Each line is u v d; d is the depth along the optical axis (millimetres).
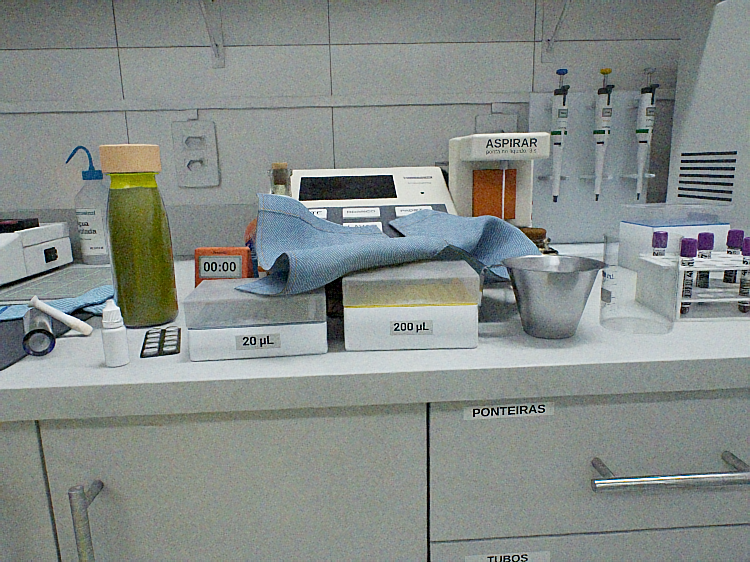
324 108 1078
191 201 1102
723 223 805
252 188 1103
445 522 526
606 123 976
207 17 961
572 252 977
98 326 615
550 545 537
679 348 496
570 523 533
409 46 1062
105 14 1022
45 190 1083
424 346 509
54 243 952
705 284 620
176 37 1037
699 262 591
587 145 1042
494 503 524
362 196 780
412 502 519
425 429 504
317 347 502
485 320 599
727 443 524
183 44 1040
